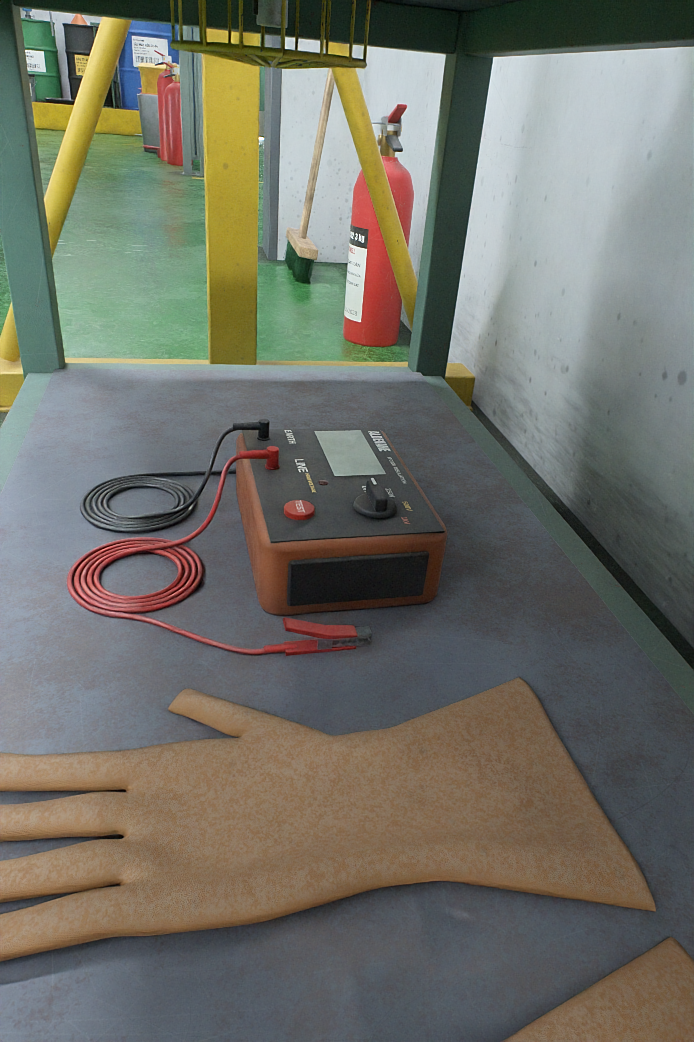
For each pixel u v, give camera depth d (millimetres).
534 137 1137
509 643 504
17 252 809
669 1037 288
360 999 299
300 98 2180
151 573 540
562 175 1056
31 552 550
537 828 370
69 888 319
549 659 493
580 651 503
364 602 516
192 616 501
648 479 881
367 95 2152
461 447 783
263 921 323
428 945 320
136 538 572
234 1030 285
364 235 1556
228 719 408
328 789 380
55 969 299
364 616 517
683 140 798
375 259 1573
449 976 309
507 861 347
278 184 2287
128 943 310
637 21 492
